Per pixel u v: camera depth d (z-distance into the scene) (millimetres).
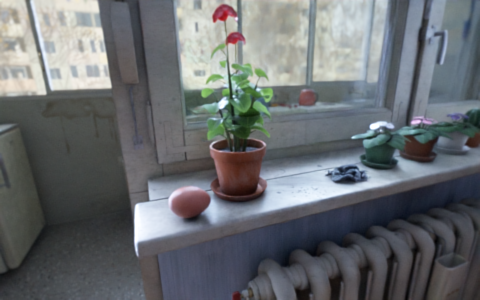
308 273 617
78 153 2073
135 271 1588
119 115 615
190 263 641
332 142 888
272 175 685
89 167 2130
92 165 2135
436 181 690
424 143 717
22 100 1855
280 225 720
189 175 695
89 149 2095
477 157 801
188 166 714
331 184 624
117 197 2279
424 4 881
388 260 756
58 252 1774
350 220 826
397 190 637
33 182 1927
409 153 791
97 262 1671
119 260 1685
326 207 559
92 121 2050
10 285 1499
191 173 709
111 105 2072
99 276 1554
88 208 2211
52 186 2064
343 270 639
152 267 753
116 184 2247
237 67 470
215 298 701
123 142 634
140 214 504
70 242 1879
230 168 528
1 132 1587
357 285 632
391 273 735
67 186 2105
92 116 2041
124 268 1615
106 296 1412
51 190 2069
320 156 835
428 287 757
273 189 602
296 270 633
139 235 437
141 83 615
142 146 652
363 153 858
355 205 816
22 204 1723
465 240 800
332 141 887
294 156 839
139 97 621
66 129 1998
